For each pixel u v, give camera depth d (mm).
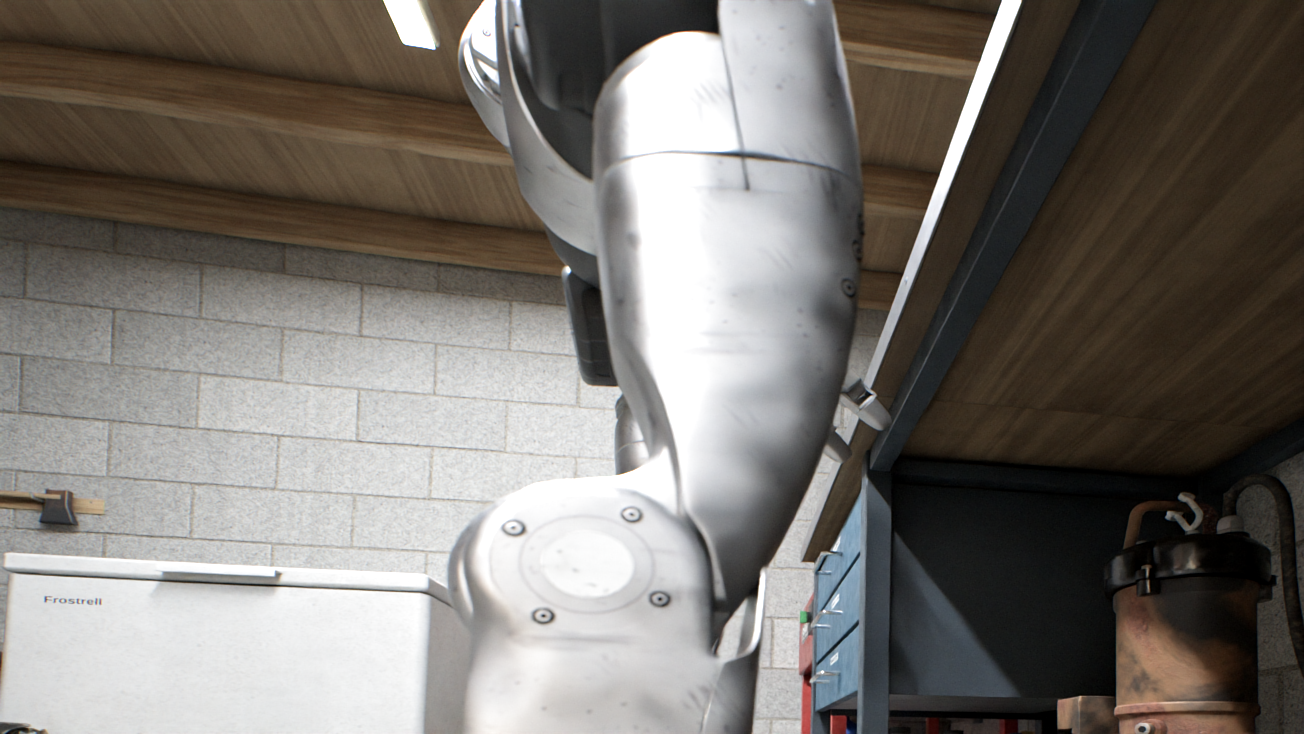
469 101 1987
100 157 2215
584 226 404
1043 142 513
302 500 2361
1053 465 1133
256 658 1758
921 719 2610
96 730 1703
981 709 1599
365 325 2418
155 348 2327
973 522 1144
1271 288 711
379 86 1955
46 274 2298
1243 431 1010
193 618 1744
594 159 270
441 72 1911
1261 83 506
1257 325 769
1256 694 731
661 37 281
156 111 1920
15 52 1850
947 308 707
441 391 2440
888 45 1704
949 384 894
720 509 260
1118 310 745
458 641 2045
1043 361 840
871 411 693
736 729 257
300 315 2392
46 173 2247
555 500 244
